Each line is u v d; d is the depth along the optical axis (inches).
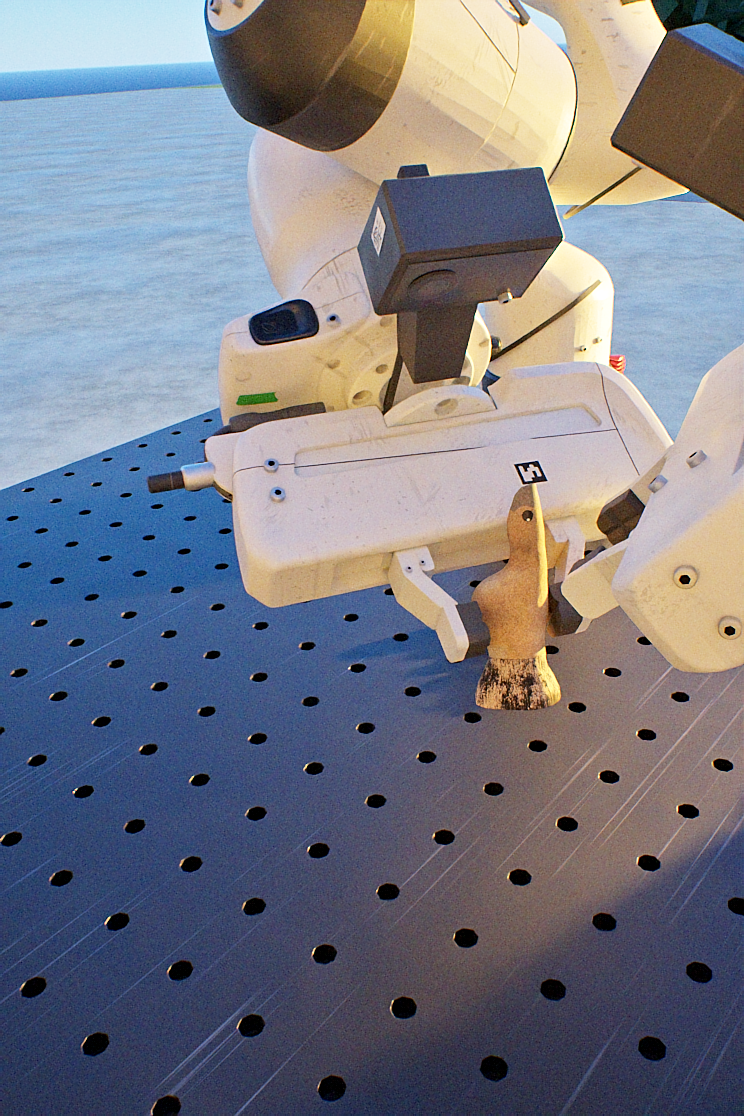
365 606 31.36
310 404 17.37
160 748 25.40
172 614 31.46
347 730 25.71
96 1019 18.31
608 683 27.04
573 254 32.44
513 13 16.93
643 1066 16.99
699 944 19.20
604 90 28.53
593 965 18.88
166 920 20.34
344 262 17.65
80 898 20.98
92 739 25.87
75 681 28.32
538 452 16.81
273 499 15.43
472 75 16.02
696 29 10.97
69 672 28.75
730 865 20.97
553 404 17.49
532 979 18.66
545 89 17.18
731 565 9.77
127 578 33.78
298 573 15.21
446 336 16.24
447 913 20.16
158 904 20.73
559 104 17.49
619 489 16.62
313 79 14.84
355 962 19.19
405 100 15.69
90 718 26.70
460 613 15.22
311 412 17.27
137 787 24.08
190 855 21.96
